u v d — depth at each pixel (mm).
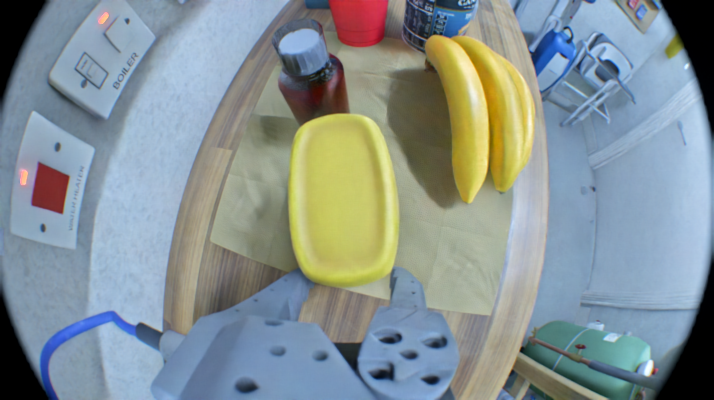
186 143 240
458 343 196
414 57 271
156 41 136
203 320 51
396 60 272
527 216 219
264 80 280
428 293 211
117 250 150
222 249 235
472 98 160
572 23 555
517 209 222
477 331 197
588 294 845
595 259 920
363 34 254
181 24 155
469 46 178
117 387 90
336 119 94
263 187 245
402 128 249
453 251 217
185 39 173
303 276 101
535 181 226
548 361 640
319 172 91
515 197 225
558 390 212
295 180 90
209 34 205
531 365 355
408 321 51
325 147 93
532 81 258
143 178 182
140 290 183
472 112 162
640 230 520
